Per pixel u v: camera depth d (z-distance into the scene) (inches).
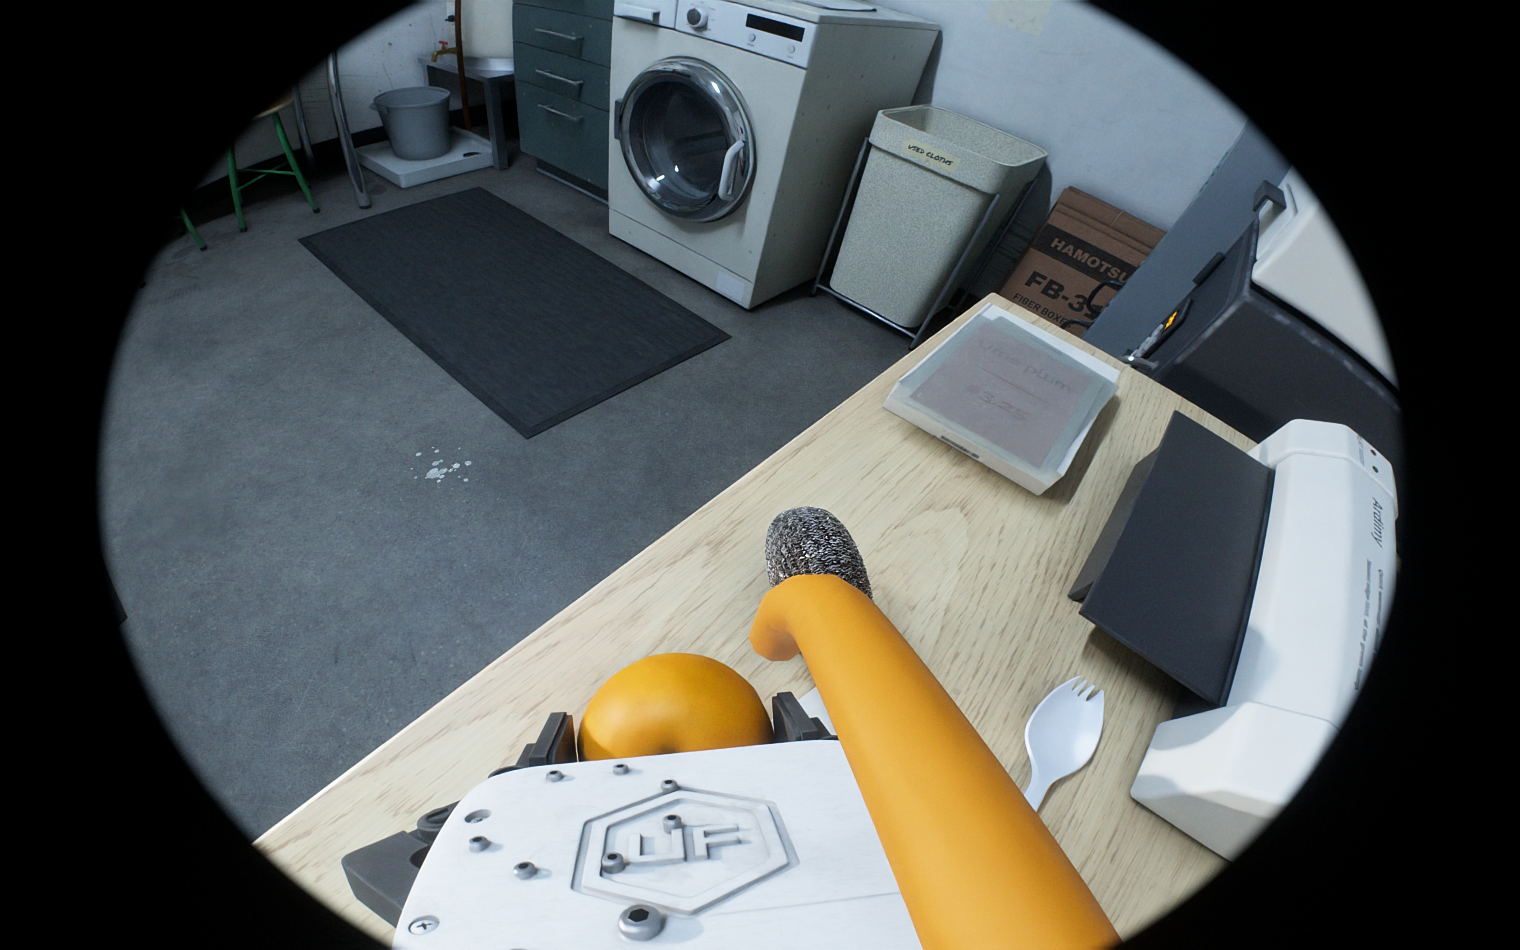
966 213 50.32
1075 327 59.35
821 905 2.98
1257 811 7.15
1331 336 16.12
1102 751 9.95
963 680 10.51
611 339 57.36
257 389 46.09
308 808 7.27
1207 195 26.34
